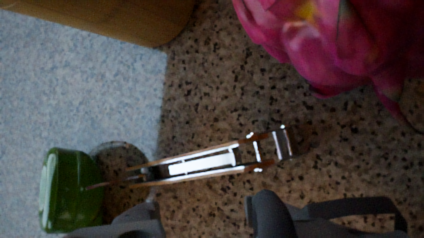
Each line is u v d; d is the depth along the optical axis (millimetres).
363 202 76
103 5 169
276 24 136
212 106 230
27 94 304
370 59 115
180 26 233
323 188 201
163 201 245
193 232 235
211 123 231
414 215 180
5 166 317
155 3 198
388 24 111
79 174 225
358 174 193
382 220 187
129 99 257
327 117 201
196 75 235
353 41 110
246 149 221
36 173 298
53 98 289
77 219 222
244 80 222
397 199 184
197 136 235
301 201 206
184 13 228
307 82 189
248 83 221
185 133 238
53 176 216
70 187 218
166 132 244
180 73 240
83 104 275
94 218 236
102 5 169
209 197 231
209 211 231
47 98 293
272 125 214
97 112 269
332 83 140
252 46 220
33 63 301
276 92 214
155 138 248
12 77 313
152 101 249
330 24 115
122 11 182
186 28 239
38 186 297
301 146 207
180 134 240
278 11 127
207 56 232
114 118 262
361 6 107
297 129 208
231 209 224
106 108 266
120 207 260
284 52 161
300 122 207
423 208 178
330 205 78
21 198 307
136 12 191
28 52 304
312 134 205
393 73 131
